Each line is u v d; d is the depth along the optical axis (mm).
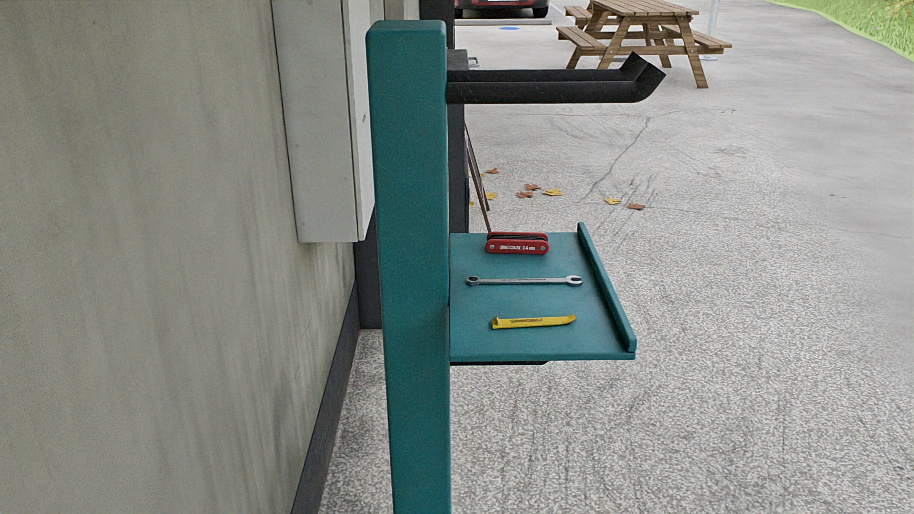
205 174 1072
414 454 1140
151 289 877
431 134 914
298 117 1568
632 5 7050
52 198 662
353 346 2603
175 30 960
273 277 1471
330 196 1648
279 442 1509
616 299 983
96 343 741
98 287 746
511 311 995
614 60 8373
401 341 1049
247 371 1280
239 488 1227
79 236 709
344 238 1694
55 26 669
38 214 639
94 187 739
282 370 1541
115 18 789
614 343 916
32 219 630
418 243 981
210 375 1086
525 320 959
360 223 1679
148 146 871
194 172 1026
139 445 840
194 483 1016
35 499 631
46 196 652
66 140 686
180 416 966
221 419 1136
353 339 2604
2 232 588
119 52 797
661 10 6601
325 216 1669
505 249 1169
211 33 1104
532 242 1159
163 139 917
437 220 966
